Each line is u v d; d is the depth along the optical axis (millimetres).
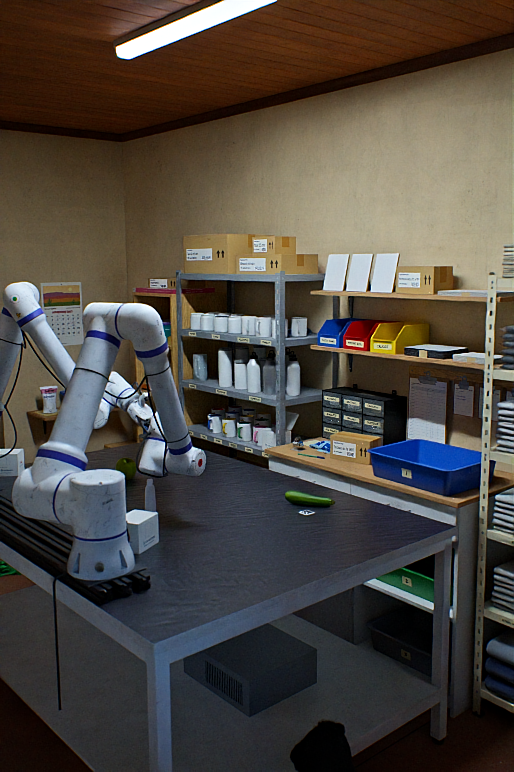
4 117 4791
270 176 4304
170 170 5048
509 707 2956
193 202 4891
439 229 3470
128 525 2541
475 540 3021
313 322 4162
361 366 3925
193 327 4379
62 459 2343
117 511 2250
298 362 4288
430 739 2930
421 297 3263
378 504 3038
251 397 3973
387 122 3632
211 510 2981
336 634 3507
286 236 3900
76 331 5407
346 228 3905
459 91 3317
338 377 4061
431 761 2803
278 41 3165
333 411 3993
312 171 4047
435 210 3476
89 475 2286
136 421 3234
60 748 2894
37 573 2458
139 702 2774
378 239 3750
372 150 3720
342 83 3804
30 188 5080
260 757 2464
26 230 5095
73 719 2677
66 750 2882
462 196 3360
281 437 3831
